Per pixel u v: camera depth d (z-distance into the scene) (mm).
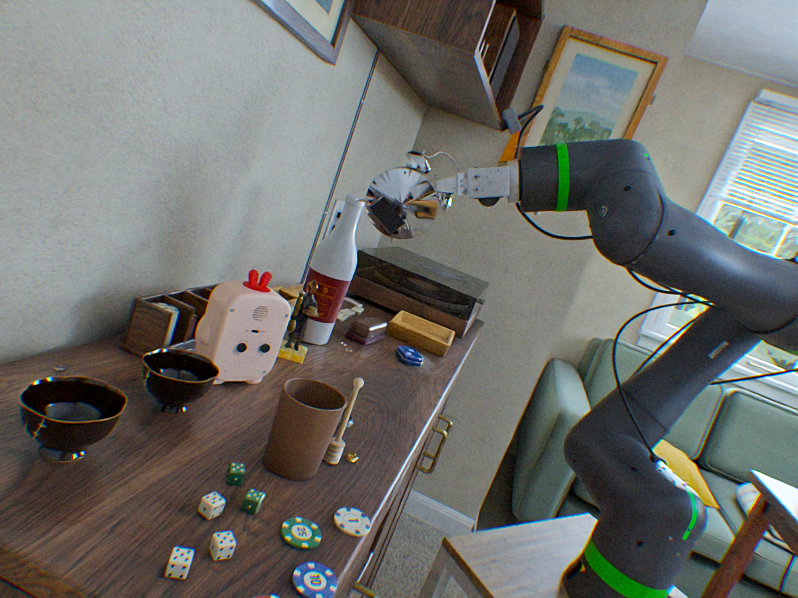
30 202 560
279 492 542
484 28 967
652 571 808
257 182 965
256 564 443
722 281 713
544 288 1777
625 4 1616
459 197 1805
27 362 602
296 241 1226
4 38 475
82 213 627
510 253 1789
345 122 1222
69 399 509
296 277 1310
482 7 958
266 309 729
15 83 498
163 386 574
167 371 636
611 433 974
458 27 971
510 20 1488
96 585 374
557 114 1691
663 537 797
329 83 1075
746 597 1799
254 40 799
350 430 721
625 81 1634
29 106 519
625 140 779
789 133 2324
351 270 968
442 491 1954
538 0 1496
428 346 1206
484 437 1891
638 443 944
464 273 1834
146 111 657
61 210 599
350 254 956
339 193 1359
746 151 2494
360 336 1090
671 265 691
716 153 2446
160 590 388
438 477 1951
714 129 2436
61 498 436
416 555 1778
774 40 2047
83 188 615
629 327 2629
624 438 950
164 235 781
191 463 536
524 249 1776
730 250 706
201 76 723
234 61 775
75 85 555
